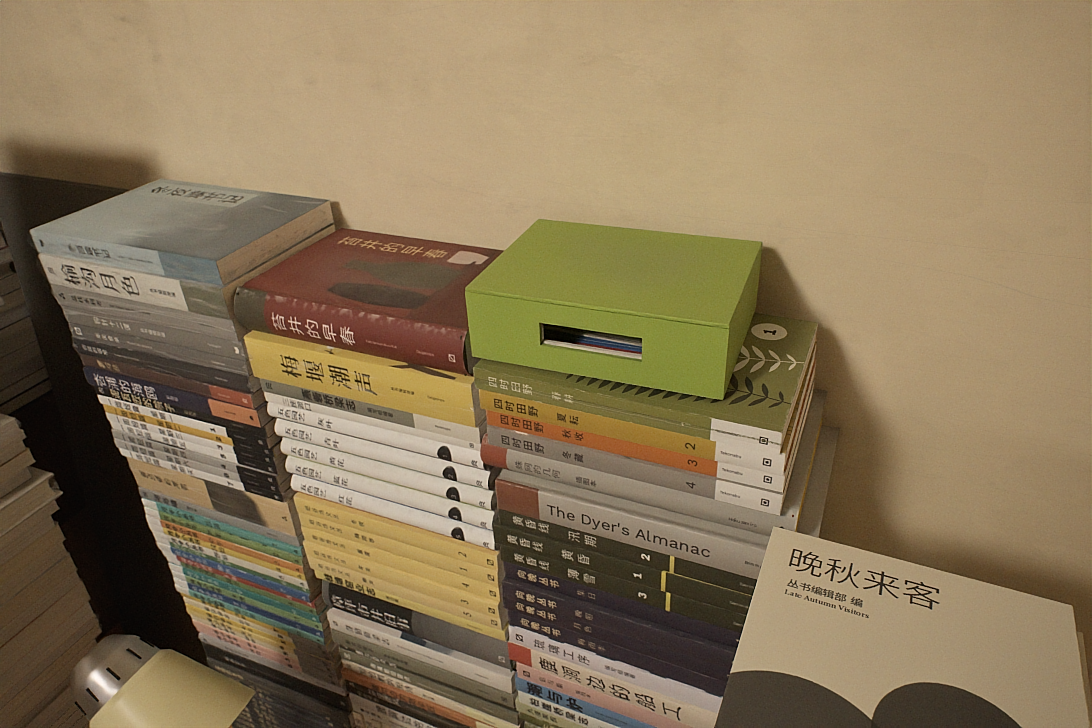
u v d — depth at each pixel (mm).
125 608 1178
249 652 920
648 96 570
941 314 562
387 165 694
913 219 538
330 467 694
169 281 644
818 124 533
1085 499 586
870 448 637
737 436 480
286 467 710
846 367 611
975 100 490
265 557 792
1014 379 564
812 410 598
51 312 967
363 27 637
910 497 644
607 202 624
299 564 774
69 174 873
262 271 660
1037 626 385
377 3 621
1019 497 606
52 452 1101
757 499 502
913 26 484
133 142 808
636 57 560
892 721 346
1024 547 625
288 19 662
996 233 522
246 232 665
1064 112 475
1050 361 548
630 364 505
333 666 858
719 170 575
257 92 713
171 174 809
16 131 874
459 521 657
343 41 651
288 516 748
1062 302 526
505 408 549
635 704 652
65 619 884
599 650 644
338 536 732
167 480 807
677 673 618
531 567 628
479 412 584
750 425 473
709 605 568
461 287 611
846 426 636
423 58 628
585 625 635
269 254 667
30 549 820
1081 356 538
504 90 613
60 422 1104
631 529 557
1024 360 554
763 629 389
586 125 600
